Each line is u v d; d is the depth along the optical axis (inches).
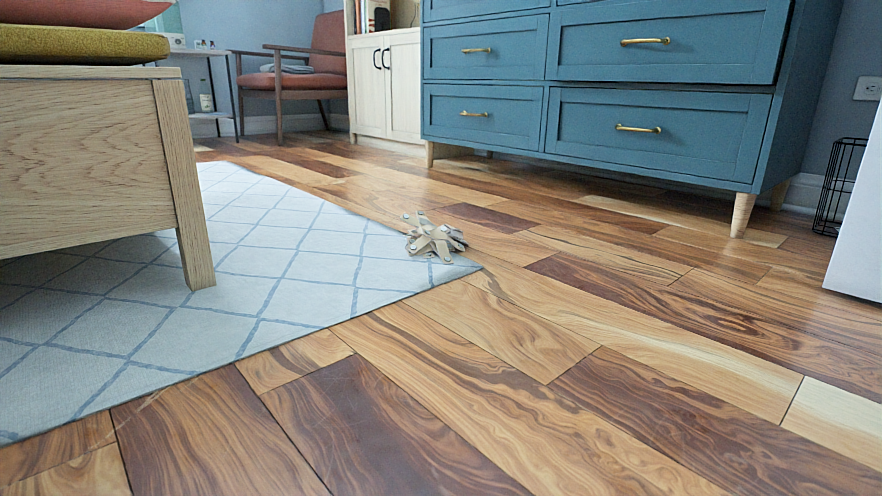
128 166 28.49
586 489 17.46
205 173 74.14
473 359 25.70
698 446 19.60
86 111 26.31
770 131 42.16
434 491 17.30
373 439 19.80
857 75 50.95
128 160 28.41
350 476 17.89
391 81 95.19
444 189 66.11
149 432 19.83
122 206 28.83
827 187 50.92
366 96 103.34
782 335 28.55
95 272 35.83
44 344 25.94
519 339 27.79
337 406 21.78
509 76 63.68
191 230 31.80
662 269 38.69
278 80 101.76
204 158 88.92
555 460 18.83
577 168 80.64
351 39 102.43
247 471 17.99
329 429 20.32
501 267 38.58
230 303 31.31
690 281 36.39
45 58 25.03
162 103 28.61
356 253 40.80
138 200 29.36
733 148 45.12
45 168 25.69
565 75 55.61
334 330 28.43
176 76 28.74
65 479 17.30
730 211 57.23
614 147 54.63
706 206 59.41
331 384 23.36
